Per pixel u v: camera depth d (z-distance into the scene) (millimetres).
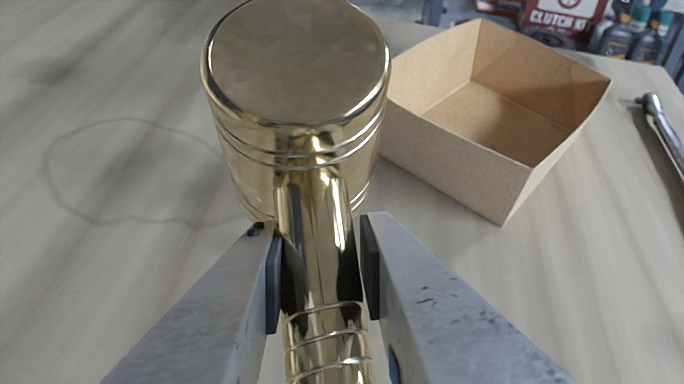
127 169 360
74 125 383
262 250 115
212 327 78
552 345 321
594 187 457
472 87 548
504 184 370
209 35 123
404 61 452
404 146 405
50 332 264
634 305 361
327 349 113
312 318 116
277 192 134
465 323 78
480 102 528
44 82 413
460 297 87
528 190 394
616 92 612
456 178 392
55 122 381
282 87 118
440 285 93
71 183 341
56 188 335
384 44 132
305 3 133
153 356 70
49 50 446
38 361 253
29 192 328
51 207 323
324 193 133
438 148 385
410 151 404
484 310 82
